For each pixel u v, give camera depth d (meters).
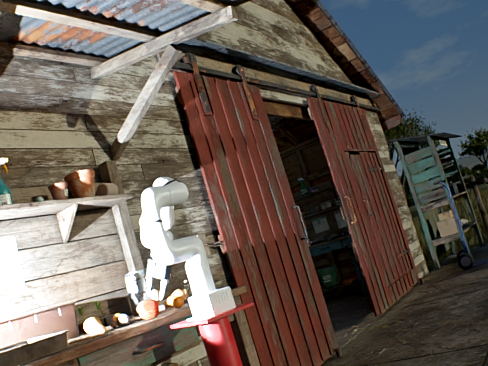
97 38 2.543
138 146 2.985
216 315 1.658
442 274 6.198
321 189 7.186
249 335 2.228
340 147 5.292
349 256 7.340
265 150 4.035
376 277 4.993
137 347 1.732
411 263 6.030
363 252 4.920
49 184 2.397
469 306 4.061
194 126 3.382
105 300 2.386
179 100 3.402
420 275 6.370
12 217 2.106
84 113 2.722
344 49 6.184
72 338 1.948
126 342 1.702
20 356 1.396
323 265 7.587
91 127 2.732
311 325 3.760
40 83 2.535
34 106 2.462
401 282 5.521
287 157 7.726
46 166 2.415
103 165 2.627
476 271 5.565
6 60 2.401
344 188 5.032
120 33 2.399
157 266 1.948
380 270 5.162
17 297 2.026
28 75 2.487
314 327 3.762
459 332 3.413
